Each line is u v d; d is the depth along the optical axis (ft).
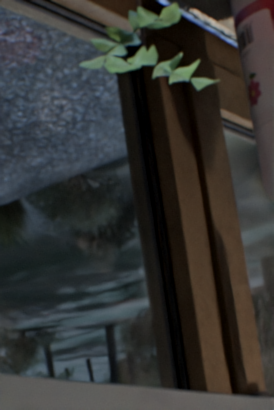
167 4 2.243
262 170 2.011
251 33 1.970
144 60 1.314
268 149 1.959
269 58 1.931
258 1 1.946
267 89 1.941
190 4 2.129
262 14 1.940
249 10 1.969
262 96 1.957
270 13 1.928
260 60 1.952
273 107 1.930
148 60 1.312
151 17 1.310
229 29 2.334
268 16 1.931
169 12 1.269
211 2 2.133
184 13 2.321
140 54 1.297
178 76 1.418
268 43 1.932
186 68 1.386
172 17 1.291
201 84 1.428
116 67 1.301
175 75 1.413
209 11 2.190
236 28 2.044
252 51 1.974
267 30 1.933
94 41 1.388
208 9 2.176
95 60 1.427
